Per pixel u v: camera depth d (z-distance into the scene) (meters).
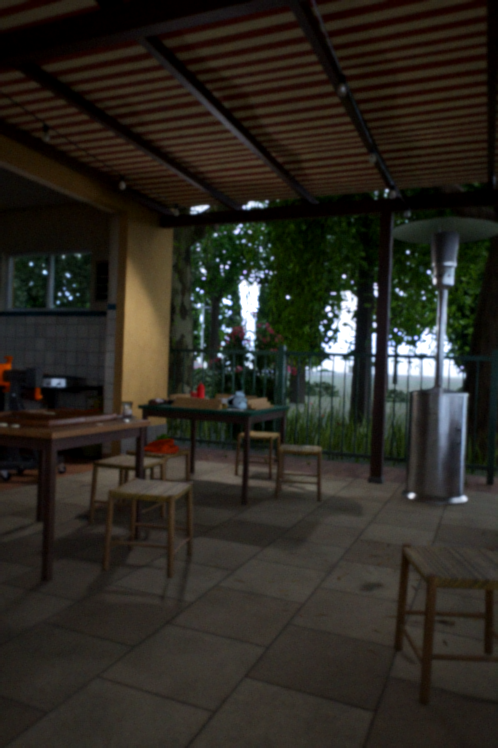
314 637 1.995
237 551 2.896
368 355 5.398
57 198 6.106
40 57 2.585
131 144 3.879
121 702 1.569
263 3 2.142
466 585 1.620
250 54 2.842
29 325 6.483
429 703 1.621
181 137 3.922
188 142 4.006
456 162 4.185
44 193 5.942
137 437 3.025
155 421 5.815
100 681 1.668
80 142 4.110
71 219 6.262
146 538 3.053
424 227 4.462
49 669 1.722
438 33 2.618
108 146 4.157
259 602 2.275
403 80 3.078
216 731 1.460
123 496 2.545
